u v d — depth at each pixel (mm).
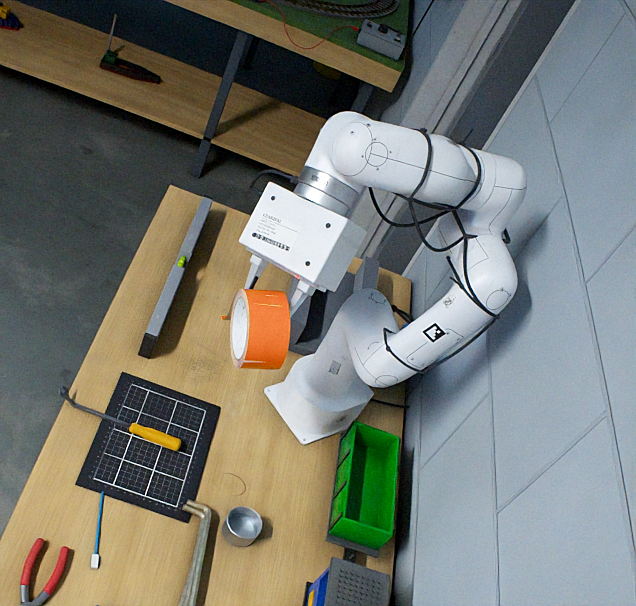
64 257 2588
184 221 1552
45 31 3108
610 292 865
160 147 3185
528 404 972
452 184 876
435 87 2415
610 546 704
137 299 1369
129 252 2712
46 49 3018
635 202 874
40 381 2237
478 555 957
